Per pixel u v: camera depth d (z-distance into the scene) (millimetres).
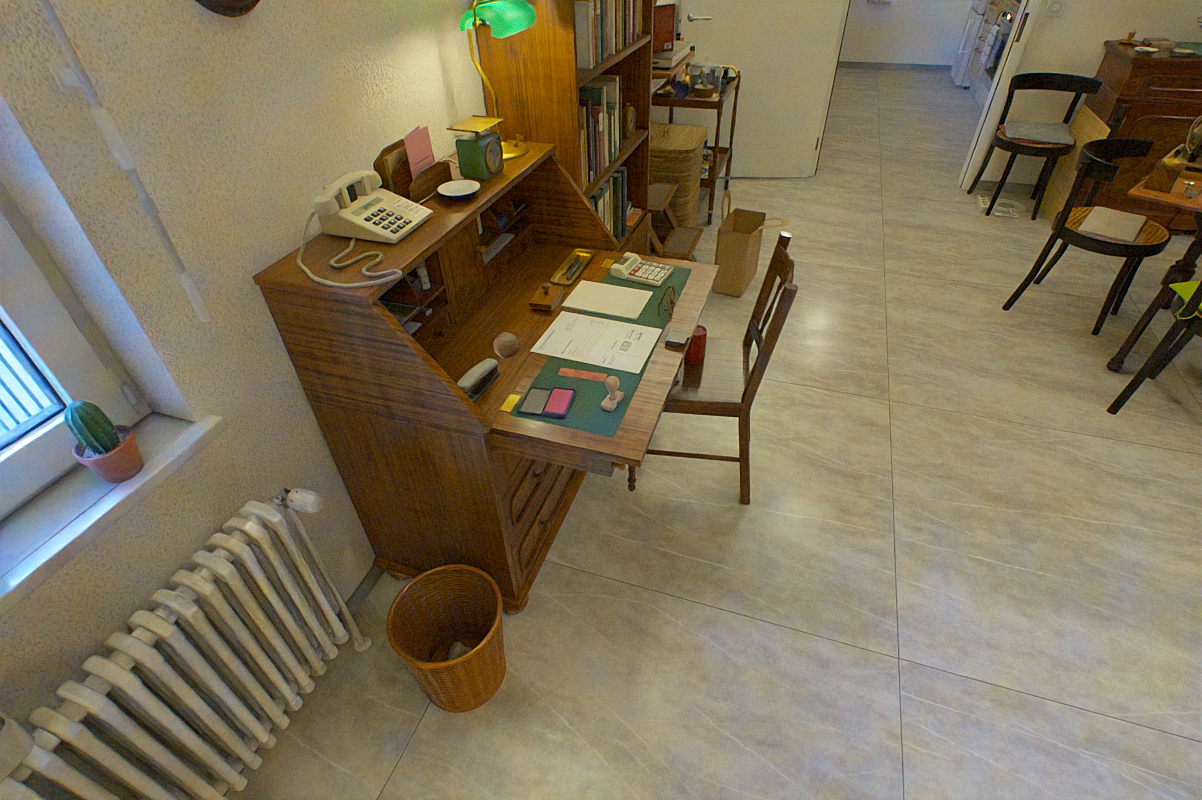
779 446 2376
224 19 1121
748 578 1921
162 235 1039
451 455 1430
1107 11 3555
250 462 1375
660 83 4056
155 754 1115
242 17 1154
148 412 1250
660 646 1754
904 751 1524
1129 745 1521
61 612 1046
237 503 1362
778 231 3887
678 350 1573
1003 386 2625
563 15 1759
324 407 1477
